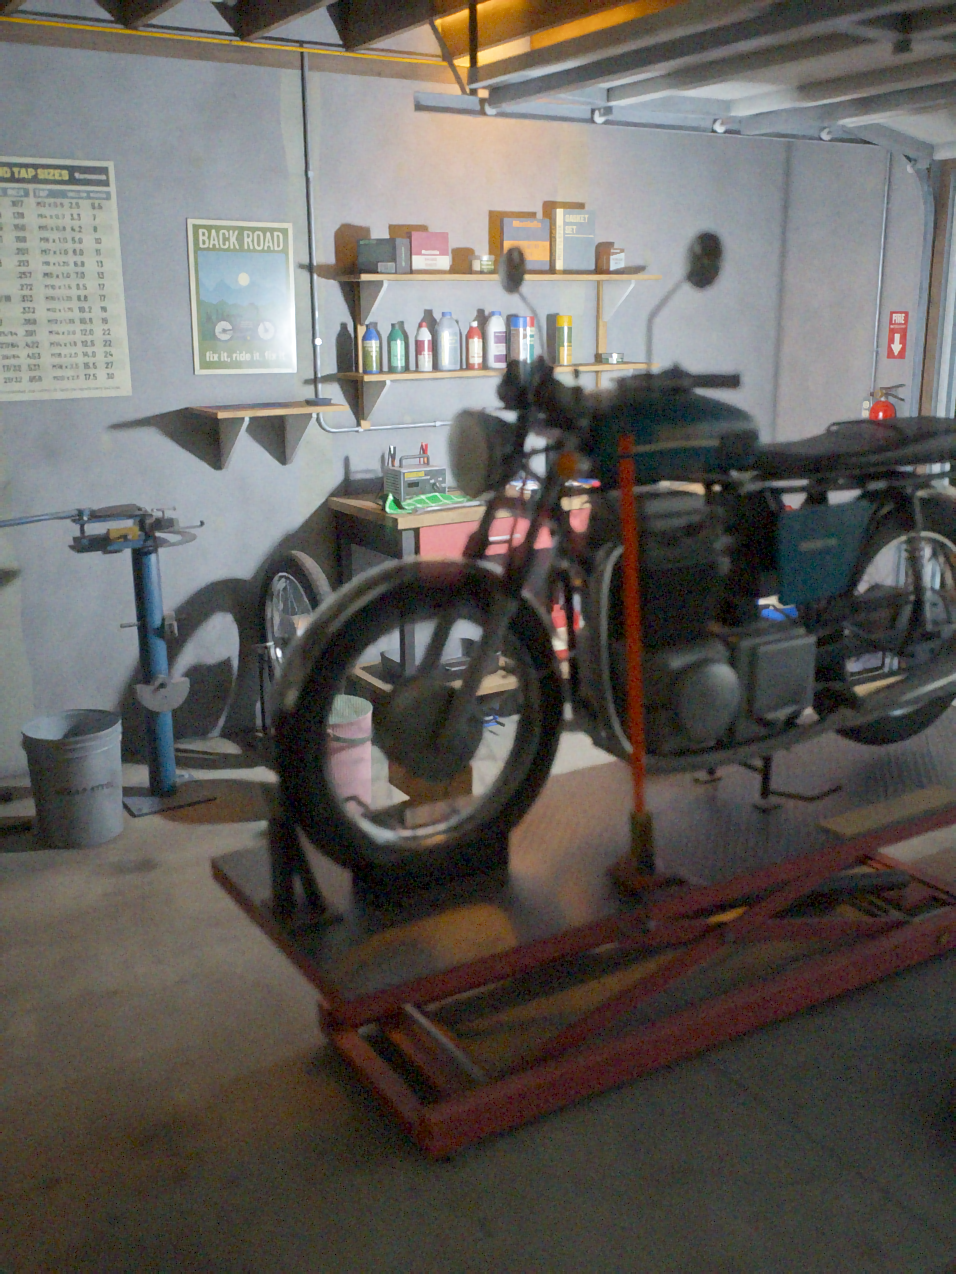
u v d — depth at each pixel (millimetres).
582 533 2703
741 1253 2232
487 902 2503
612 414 2490
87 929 3409
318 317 4767
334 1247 2255
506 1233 2284
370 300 4739
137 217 4344
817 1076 2734
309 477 4887
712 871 2629
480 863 2607
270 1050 2848
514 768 2656
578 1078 2599
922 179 5071
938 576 5580
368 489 5033
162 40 4263
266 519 4831
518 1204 2357
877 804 2957
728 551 2767
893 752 3304
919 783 3093
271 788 2382
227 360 4611
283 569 4562
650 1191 2388
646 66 3300
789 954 3241
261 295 4627
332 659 2341
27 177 4130
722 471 2790
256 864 2683
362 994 2176
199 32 4323
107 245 4306
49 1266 2220
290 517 4882
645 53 3297
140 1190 2406
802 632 2841
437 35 4061
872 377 5541
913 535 3124
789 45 3430
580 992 3072
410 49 4734
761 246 5833
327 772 2395
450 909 2476
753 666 2745
